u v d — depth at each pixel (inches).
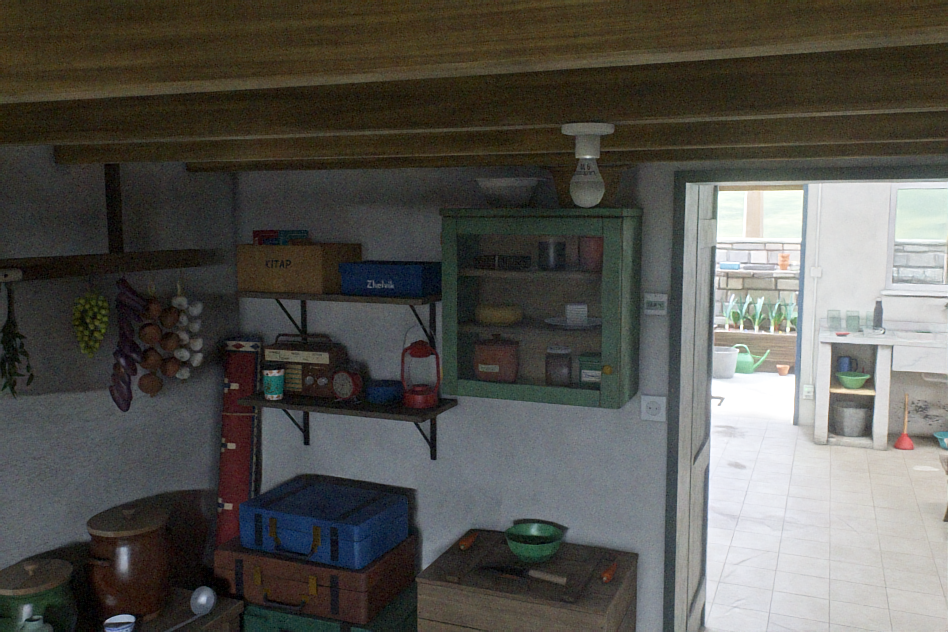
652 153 99.98
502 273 108.07
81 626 106.48
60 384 106.62
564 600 102.60
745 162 106.72
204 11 39.37
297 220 132.05
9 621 92.24
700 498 142.02
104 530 104.02
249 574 115.33
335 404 121.66
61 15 42.51
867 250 276.88
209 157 95.71
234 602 112.68
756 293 411.93
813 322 284.85
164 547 108.17
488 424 123.70
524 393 108.38
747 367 383.21
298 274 119.55
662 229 111.40
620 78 55.25
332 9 36.92
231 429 132.26
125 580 104.21
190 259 114.43
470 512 126.33
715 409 314.06
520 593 104.56
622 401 105.87
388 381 126.40
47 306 104.35
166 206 122.00
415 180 123.84
